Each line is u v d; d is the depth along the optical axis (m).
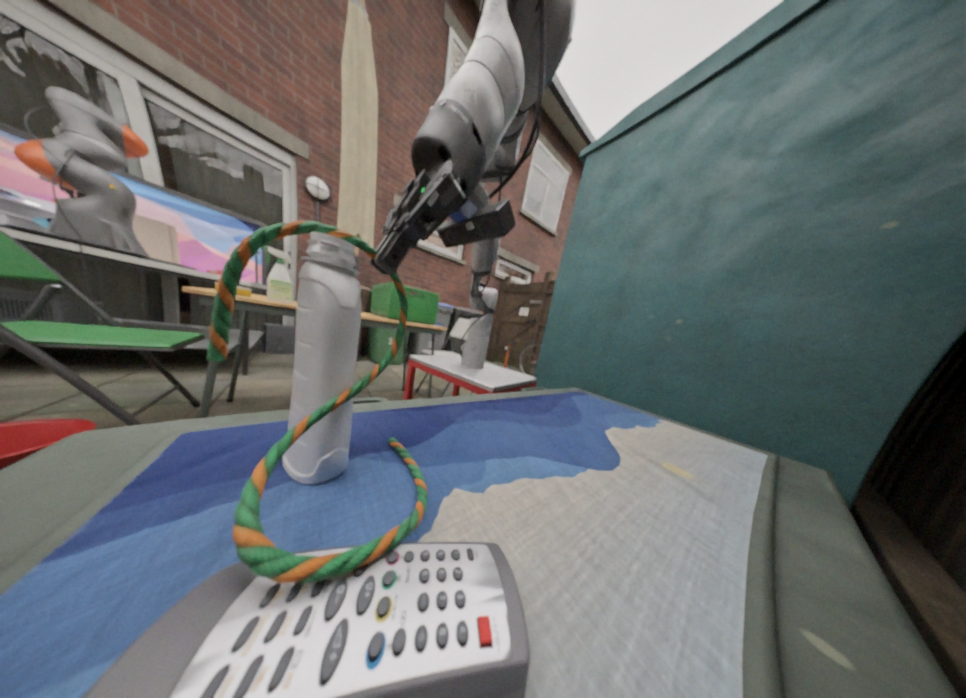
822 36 0.642
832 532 0.330
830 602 0.232
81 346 0.953
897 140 0.560
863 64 0.601
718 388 0.672
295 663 0.104
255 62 2.544
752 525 0.280
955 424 0.716
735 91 0.717
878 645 0.212
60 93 1.582
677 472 0.357
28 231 1.462
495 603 0.129
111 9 2.199
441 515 0.199
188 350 2.435
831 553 0.292
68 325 1.122
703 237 0.716
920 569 0.543
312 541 0.165
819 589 0.241
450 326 3.758
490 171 0.560
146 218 1.995
